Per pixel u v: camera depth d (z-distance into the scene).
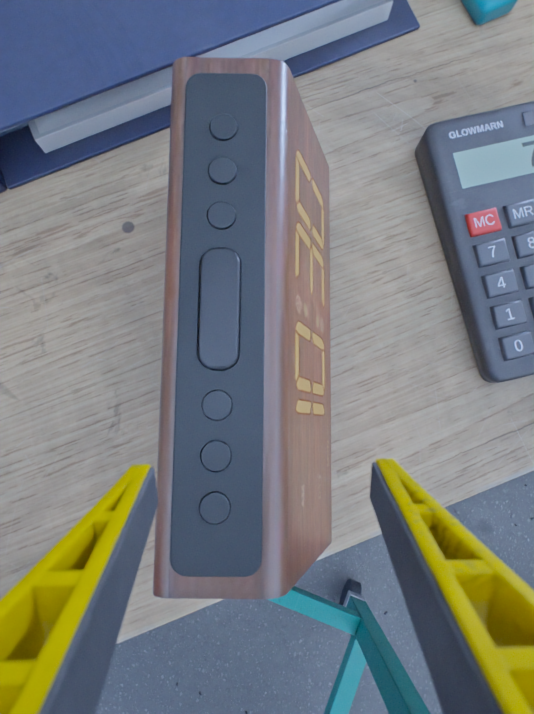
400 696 0.617
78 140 0.270
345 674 0.849
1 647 0.064
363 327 0.262
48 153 0.269
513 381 0.259
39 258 0.265
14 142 0.270
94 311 0.261
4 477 0.250
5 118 0.226
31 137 0.270
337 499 0.250
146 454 0.252
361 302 0.263
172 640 1.047
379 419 0.255
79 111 0.258
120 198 0.269
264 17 0.234
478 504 1.090
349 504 0.250
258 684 1.038
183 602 0.243
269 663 1.044
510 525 1.085
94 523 0.085
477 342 0.251
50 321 0.260
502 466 0.253
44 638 0.073
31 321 0.260
